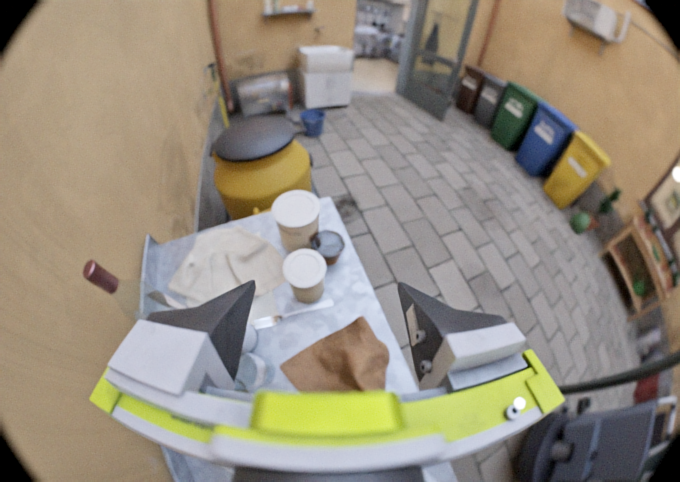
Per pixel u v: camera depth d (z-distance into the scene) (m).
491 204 1.941
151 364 0.051
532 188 2.226
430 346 0.085
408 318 0.114
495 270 1.529
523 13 1.390
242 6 1.434
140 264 0.456
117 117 0.356
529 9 1.232
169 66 0.673
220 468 0.254
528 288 1.446
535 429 0.703
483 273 1.510
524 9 1.311
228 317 0.089
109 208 0.349
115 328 0.289
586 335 1.162
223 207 1.567
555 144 1.780
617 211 1.481
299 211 0.464
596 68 0.912
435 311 0.095
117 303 0.321
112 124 0.338
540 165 2.139
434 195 1.924
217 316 0.083
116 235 0.369
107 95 0.285
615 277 1.531
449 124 2.857
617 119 1.010
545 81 1.899
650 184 0.791
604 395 0.752
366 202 1.814
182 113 0.912
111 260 0.335
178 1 0.542
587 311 1.298
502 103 2.322
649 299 0.904
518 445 0.765
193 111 1.110
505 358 0.070
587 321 1.240
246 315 0.113
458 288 1.438
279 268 0.520
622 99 0.768
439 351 0.077
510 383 0.059
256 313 0.459
